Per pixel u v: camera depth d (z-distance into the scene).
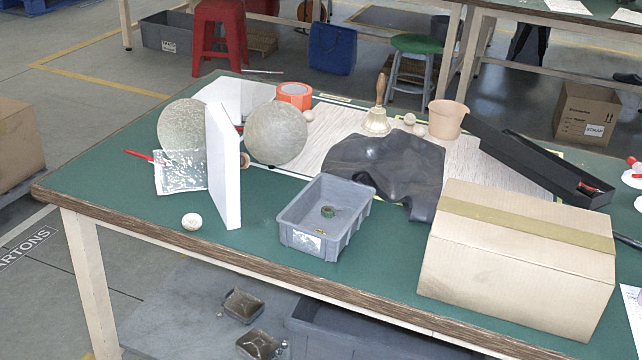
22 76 3.496
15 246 2.123
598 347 0.901
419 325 0.960
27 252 2.099
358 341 1.347
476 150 1.454
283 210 1.065
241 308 1.638
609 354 0.890
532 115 3.501
